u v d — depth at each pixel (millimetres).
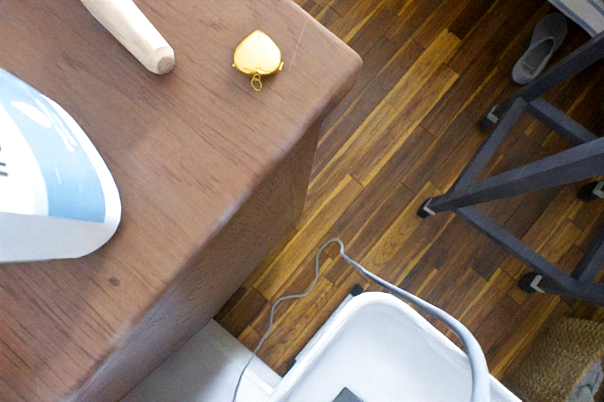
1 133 92
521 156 1043
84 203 121
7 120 97
